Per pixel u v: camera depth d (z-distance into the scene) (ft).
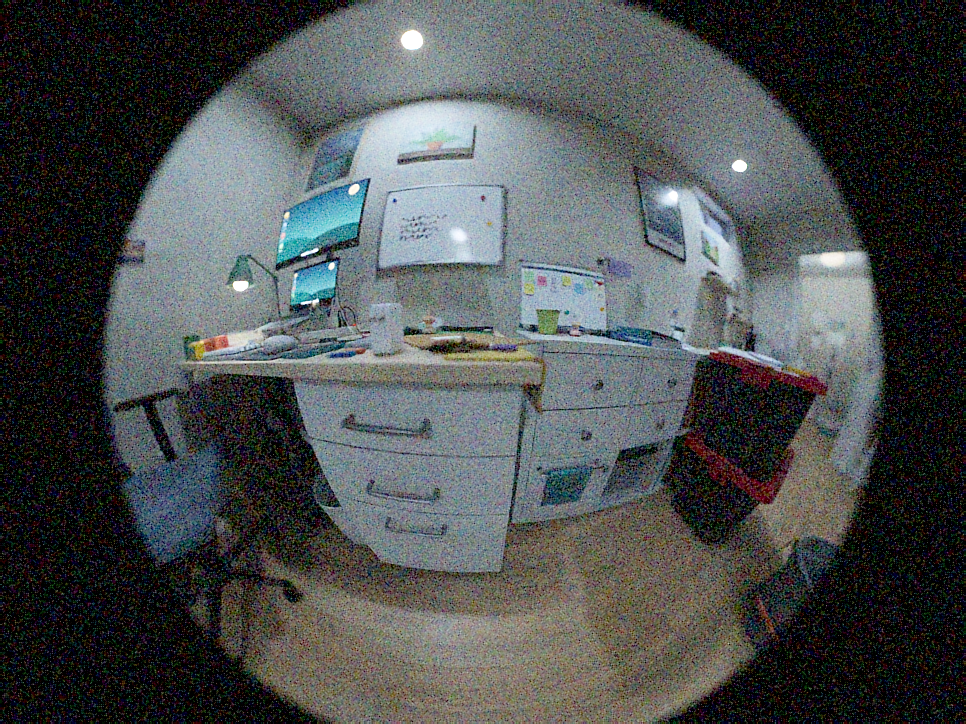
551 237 2.648
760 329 3.040
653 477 2.270
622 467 2.244
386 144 1.857
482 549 1.221
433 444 0.921
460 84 1.283
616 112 1.450
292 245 1.600
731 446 1.189
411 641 0.588
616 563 1.371
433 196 2.302
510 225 2.566
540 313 2.126
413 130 1.775
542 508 2.163
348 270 2.500
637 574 1.128
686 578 0.776
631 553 1.437
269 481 1.766
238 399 1.638
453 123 1.808
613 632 0.577
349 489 0.982
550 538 1.936
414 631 0.696
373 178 2.076
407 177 2.168
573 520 2.181
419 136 1.848
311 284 1.901
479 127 1.935
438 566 1.304
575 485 1.892
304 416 0.833
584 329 2.508
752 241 2.442
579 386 1.752
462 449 0.938
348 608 0.699
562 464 1.975
